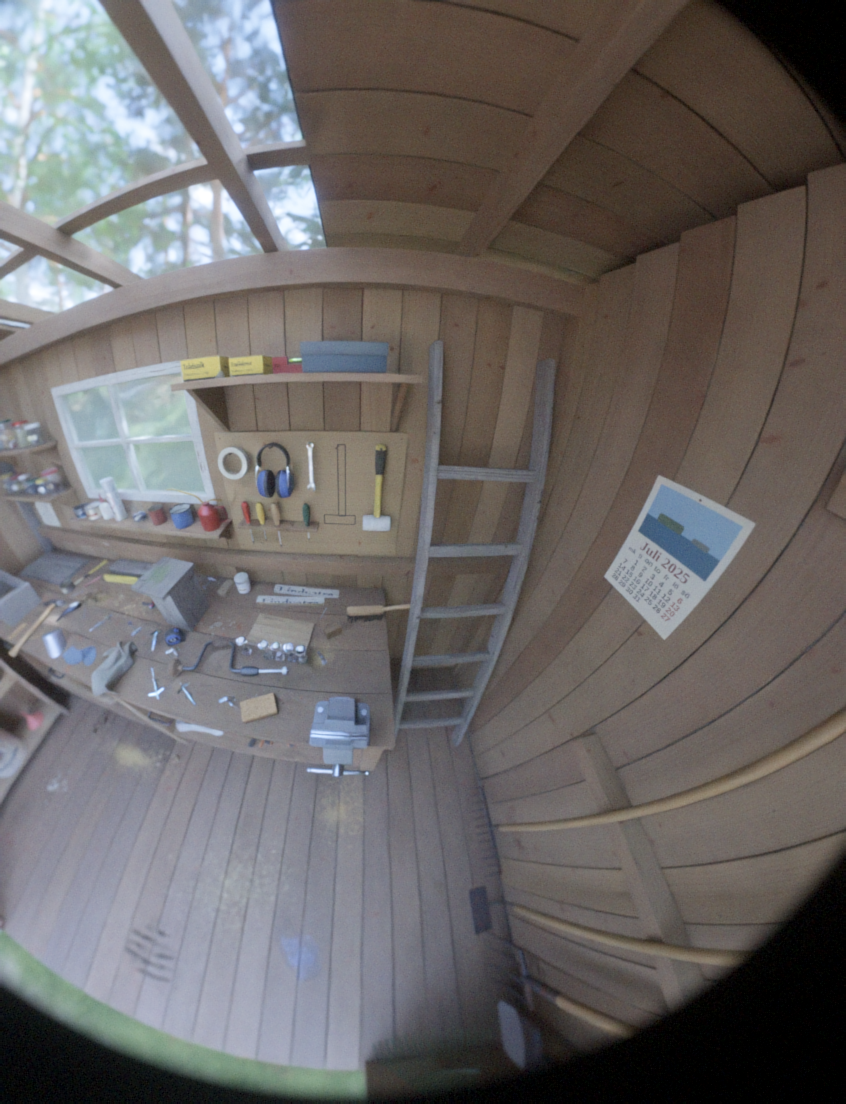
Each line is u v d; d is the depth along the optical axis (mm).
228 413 766
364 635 870
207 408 651
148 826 542
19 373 641
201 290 539
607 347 471
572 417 631
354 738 470
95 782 617
